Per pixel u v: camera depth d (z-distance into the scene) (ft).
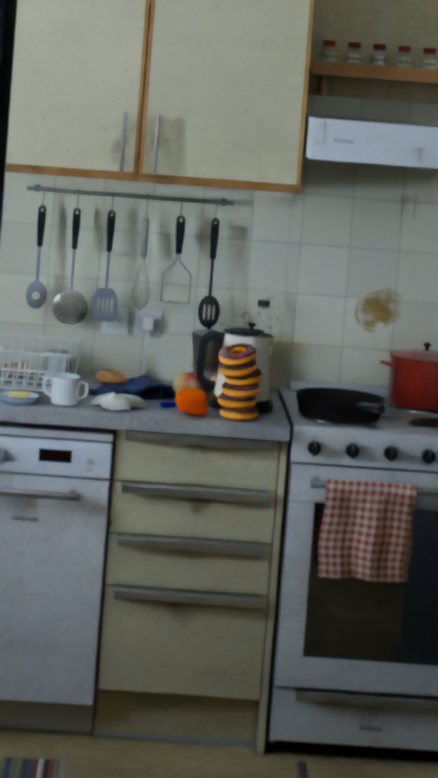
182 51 17.831
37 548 17.110
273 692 17.213
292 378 19.039
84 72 17.818
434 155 17.465
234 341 17.608
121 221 18.943
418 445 17.114
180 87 17.843
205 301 18.764
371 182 18.983
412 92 18.985
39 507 17.097
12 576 17.115
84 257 18.948
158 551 17.175
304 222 18.983
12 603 17.124
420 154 17.461
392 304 19.033
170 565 17.182
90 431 17.152
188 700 17.447
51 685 17.159
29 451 17.063
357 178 18.978
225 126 17.866
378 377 19.057
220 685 17.233
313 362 19.038
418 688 17.177
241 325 19.008
